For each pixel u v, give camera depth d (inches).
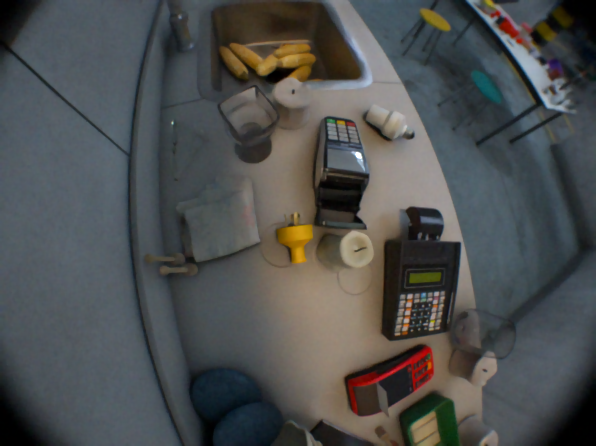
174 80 16.76
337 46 21.78
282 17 23.70
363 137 16.98
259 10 21.98
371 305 14.07
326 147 14.16
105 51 8.60
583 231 61.39
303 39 28.07
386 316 13.36
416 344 13.62
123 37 10.31
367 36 20.57
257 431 9.47
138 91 12.74
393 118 15.25
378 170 16.42
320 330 13.41
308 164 15.94
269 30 25.45
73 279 5.92
